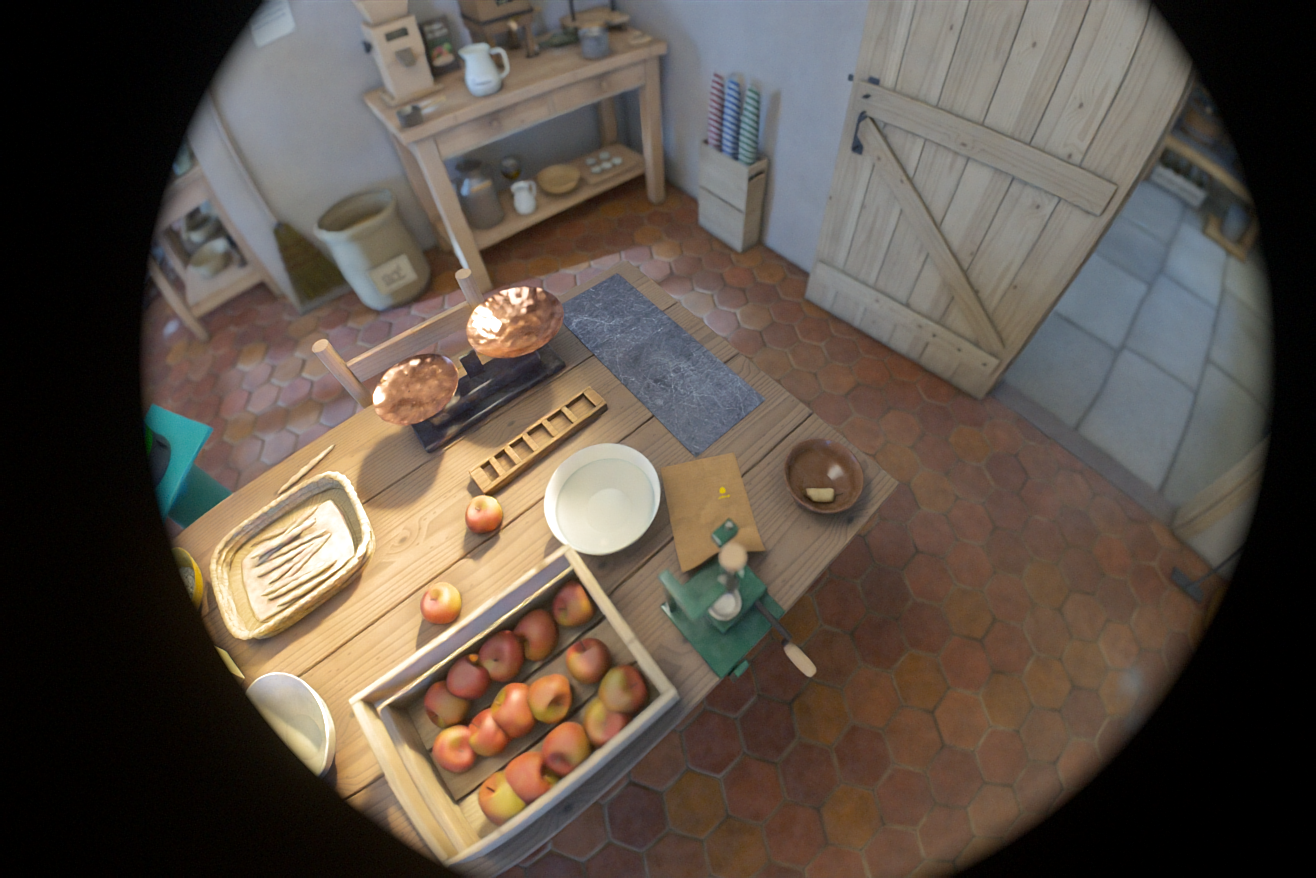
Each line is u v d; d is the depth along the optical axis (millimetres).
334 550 832
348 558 826
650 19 2318
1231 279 2580
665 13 2224
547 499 845
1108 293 2436
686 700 724
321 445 980
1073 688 1328
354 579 815
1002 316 1700
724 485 948
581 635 780
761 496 937
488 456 950
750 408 1057
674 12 2180
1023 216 1449
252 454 1772
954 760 1229
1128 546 1601
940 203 1617
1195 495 1712
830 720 1308
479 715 658
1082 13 1030
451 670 674
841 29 1648
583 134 2809
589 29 2050
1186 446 1856
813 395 2004
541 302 1056
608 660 708
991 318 1736
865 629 1462
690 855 1098
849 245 1985
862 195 1807
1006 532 1650
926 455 1840
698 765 1237
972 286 1716
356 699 577
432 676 680
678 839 1123
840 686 1366
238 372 2024
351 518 879
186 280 2133
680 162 2779
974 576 1558
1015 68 1223
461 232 2072
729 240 2562
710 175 2395
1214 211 3070
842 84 1771
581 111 2708
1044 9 1086
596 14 2235
